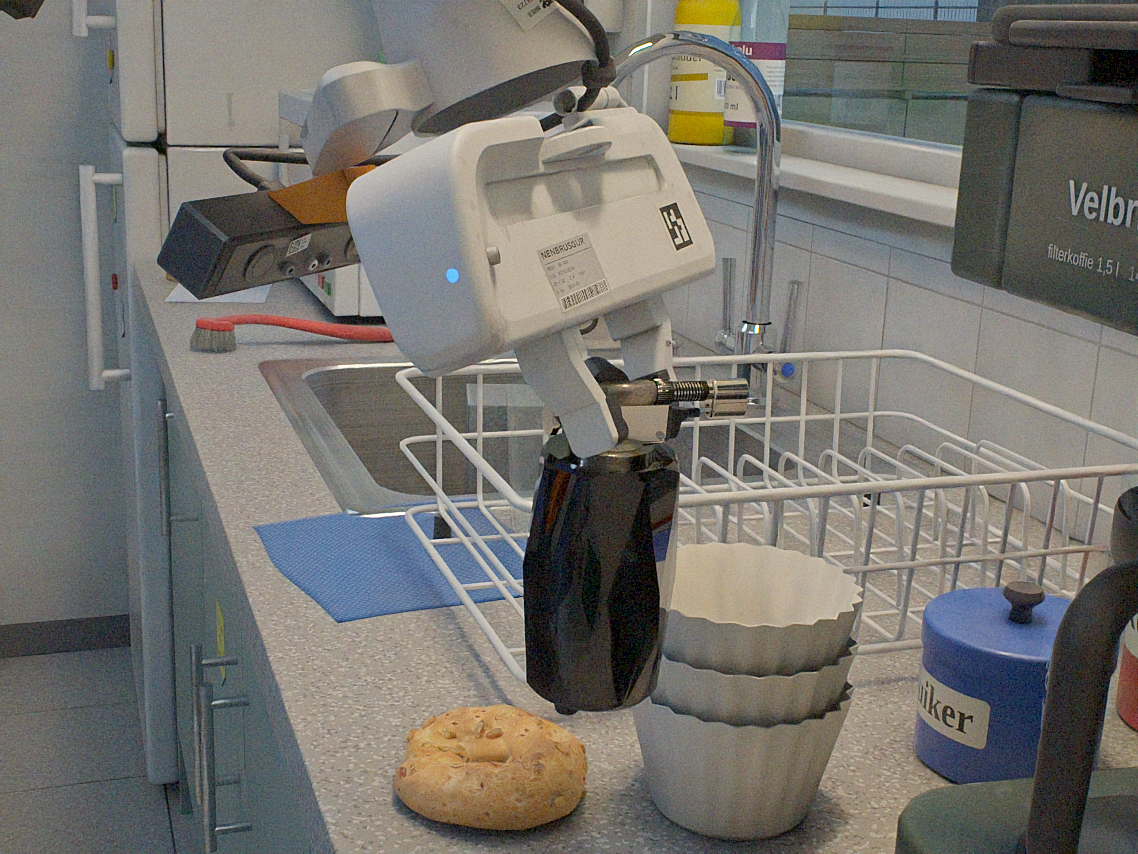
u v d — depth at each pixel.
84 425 2.937
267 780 1.252
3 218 2.789
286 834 1.150
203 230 0.563
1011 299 1.187
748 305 1.470
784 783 0.676
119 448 2.970
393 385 1.614
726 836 0.687
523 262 0.501
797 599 0.734
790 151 1.696
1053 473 0.856
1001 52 0.542
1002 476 0.845
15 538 2.951
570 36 0.537
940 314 1.284
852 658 0.677
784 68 1.654
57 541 2.979
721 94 1.765
